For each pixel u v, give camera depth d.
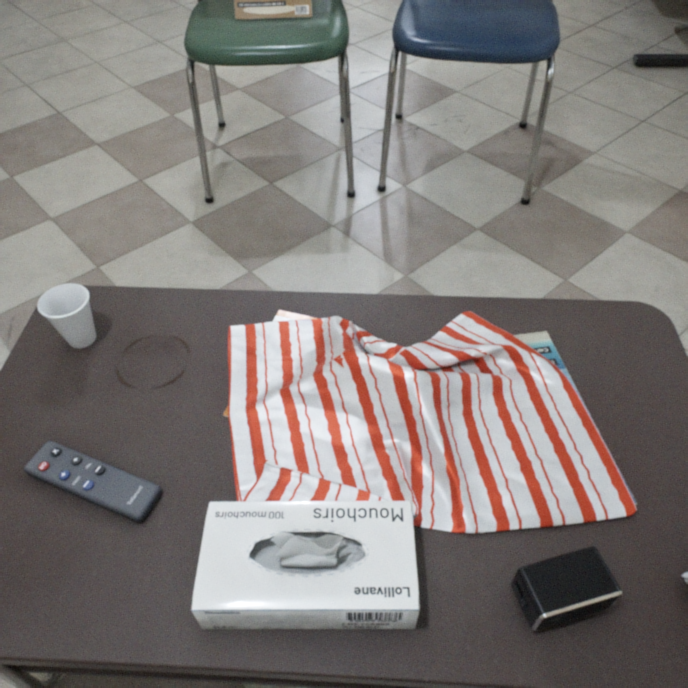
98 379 0.867
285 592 0.603
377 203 1.850
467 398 0.803
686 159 1.983
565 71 2.421
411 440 0.776
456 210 1.820
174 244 1.731
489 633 0.633
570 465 0.755
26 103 2.303
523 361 0.855
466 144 2.069
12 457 0.783
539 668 0.611
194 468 0.768
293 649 0.625
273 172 1.972
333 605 0.594
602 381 0.851
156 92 2.353
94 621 0.647
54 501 0.740
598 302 0.956
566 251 1.686
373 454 0.775
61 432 0.807
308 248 1.711
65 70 2.488
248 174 1.966
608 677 0.605
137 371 0.875
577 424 0.795
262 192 1.898
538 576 0.620
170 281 1.627
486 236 1.736
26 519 0.725
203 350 0.901
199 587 0.607
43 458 0.761
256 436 0.795
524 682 0.602
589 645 0.624
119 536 0.709
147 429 0.808
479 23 1.634
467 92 2.318
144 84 2.399
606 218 1.782
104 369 0.879
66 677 0.992
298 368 0.866
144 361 0.888
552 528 0.708
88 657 0.624
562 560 0.631
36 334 0.927
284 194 1.889
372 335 0.897
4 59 2.562
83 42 2.671
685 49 2.531
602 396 0.834
